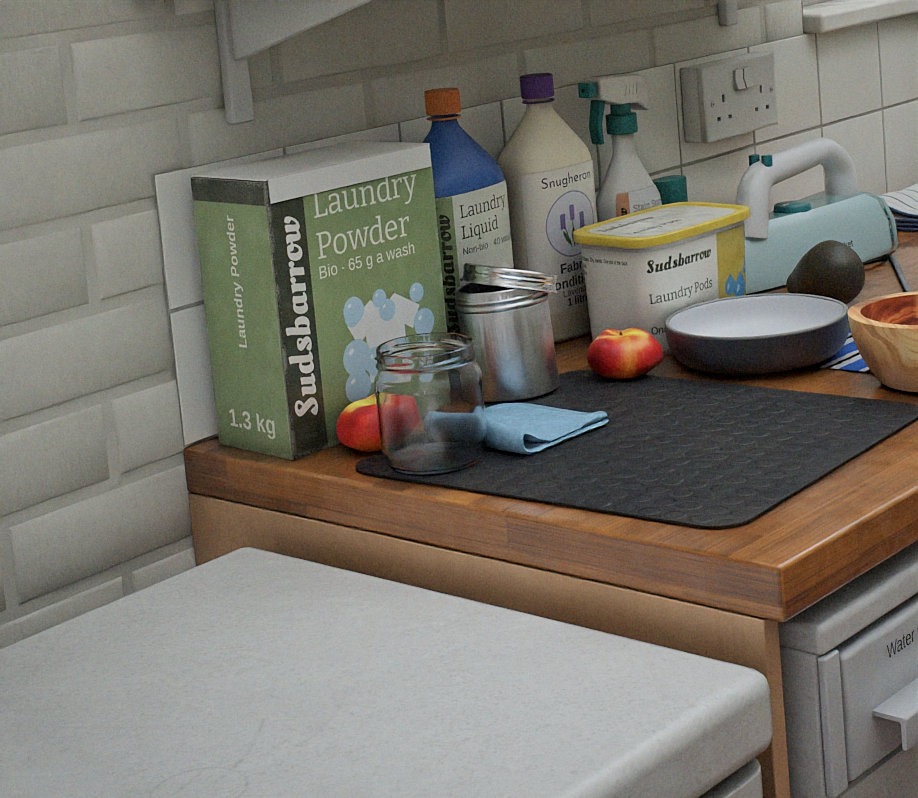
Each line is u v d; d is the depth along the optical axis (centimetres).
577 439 160.1
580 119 208.1
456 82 193.7
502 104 198.5
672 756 119.2
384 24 185.7
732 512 139.2
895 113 258.3
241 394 165.4
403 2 187.6
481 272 173.0
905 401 164.2
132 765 121.4
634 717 121.9
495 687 128.1
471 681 129.4
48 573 158.7
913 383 165.0
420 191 171.4
